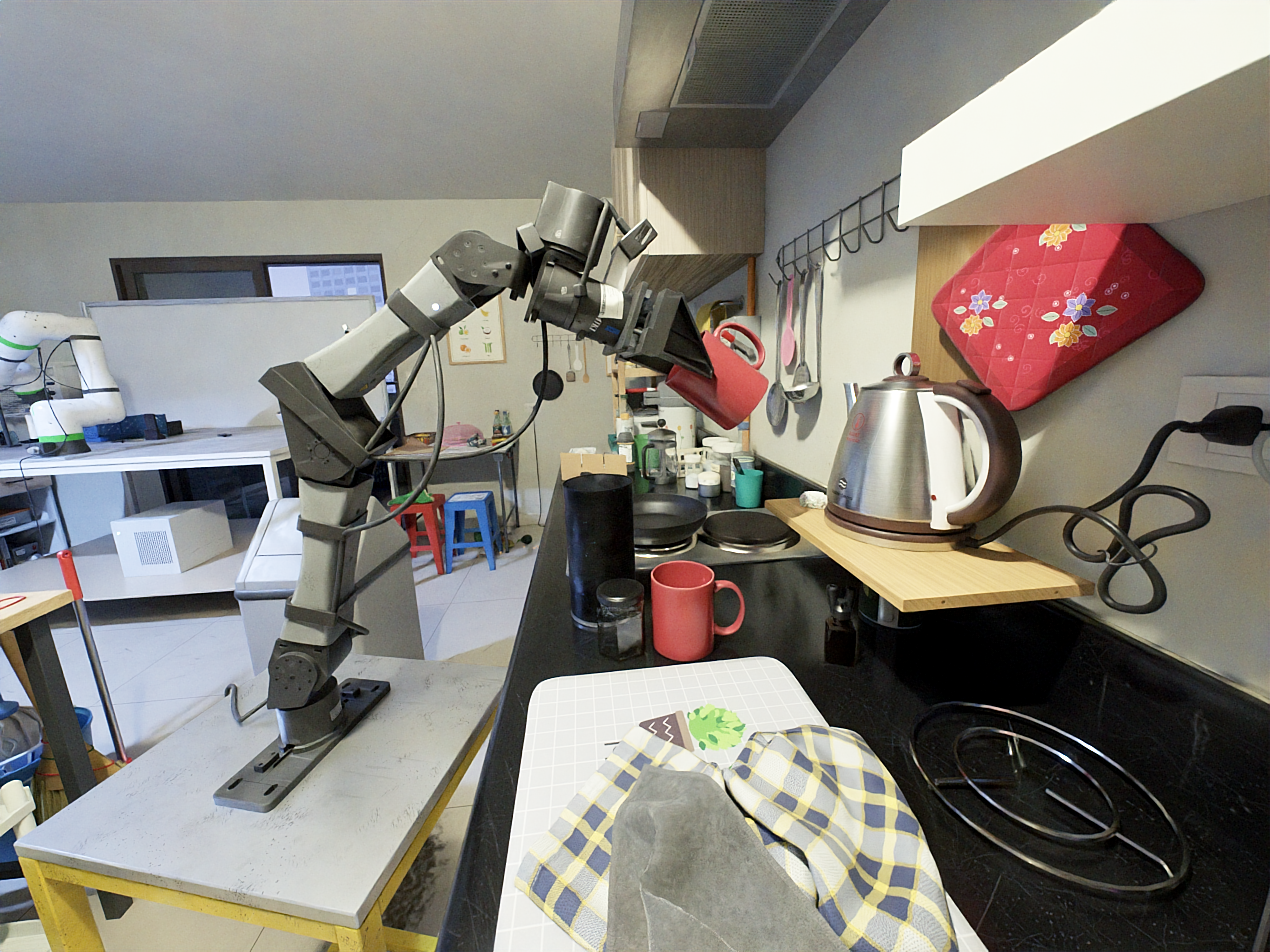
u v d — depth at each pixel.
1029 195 0.292
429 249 3.215
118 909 1.035
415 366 0.458
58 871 0.440
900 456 0.487
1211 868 0.310
